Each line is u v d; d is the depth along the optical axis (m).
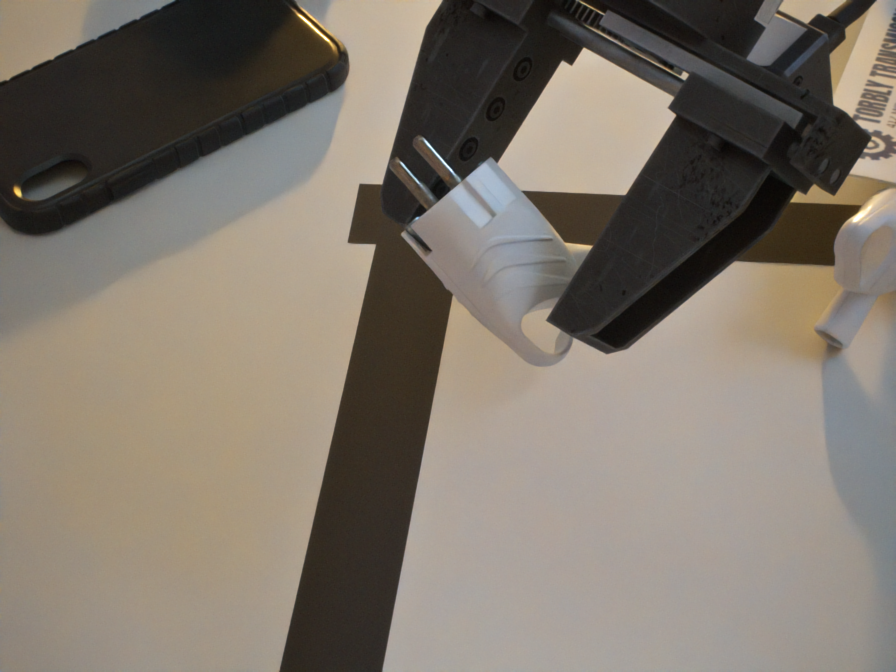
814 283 0.769
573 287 0.603
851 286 0.730
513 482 0.713
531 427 0.729
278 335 0.763
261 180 0.819
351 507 0.708
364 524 0.703
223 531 0.704
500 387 0.742
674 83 0.608
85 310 0.776
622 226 0.600
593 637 0.669
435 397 0.740
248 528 0.704
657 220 0.595
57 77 0.848
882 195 0.738
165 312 0.773
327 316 0.768
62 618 0.683
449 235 0.608
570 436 0.725
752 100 0.590
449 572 0.689
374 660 0.666
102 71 0.849
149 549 0.700
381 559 0.693
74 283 0.785
